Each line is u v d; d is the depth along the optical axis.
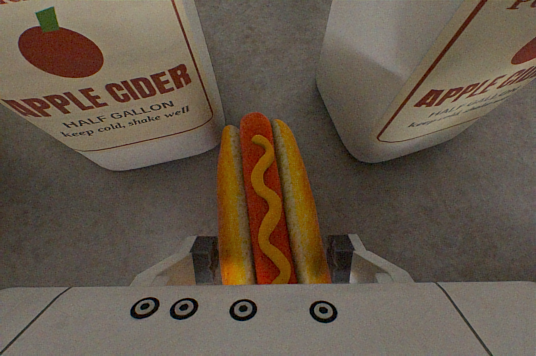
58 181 0.192
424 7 0.095
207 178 0.194
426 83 0.114
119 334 0.076
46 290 0.093
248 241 0.141
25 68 0.099
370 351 0.071
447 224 0.187
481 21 0.086
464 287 0.093
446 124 0.159
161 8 0.095
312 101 0.215
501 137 0.208
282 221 0.143
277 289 0.092
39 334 0.076
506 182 0.197
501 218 0.189
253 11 0.243
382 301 0.087
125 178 0.193
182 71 0.122
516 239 0.185
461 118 0.158
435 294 0.089
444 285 0.094
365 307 0.085
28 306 0.085
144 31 0.098
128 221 0.184
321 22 0.240
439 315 0.082
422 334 0.076
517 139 0.208
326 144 0.204
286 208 0.146
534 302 0.086
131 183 0.192
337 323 0.079
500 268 0.179
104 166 0.182
